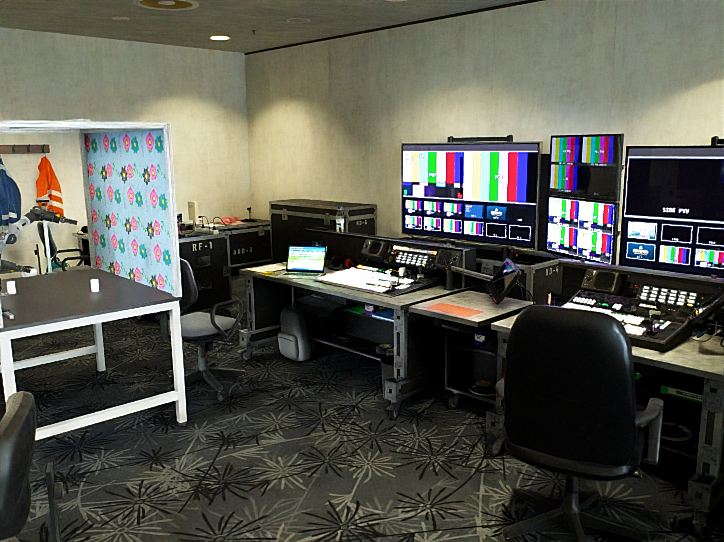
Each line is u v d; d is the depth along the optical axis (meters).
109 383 4.835
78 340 5.926
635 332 3.113
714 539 2.858
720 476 2.892
